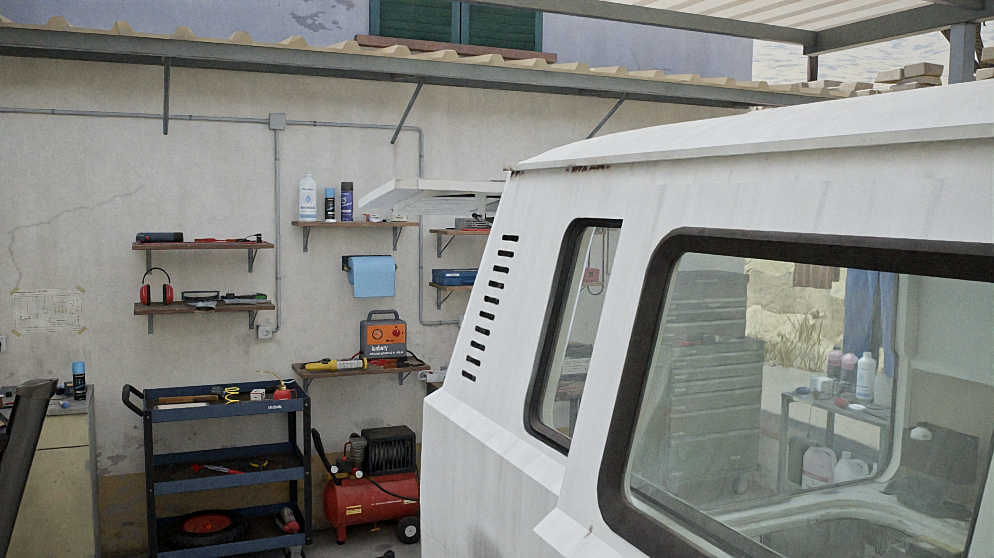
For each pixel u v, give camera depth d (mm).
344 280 4251
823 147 1010
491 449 1628
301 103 4075
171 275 3902
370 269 4131
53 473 3380
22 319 3655
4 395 3544
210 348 4008
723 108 5135
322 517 4321
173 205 3875
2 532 2642
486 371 1800
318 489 4298
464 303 4539
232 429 4088
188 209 3905
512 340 1716
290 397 3760
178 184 3876
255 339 4093
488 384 1777
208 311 3646
